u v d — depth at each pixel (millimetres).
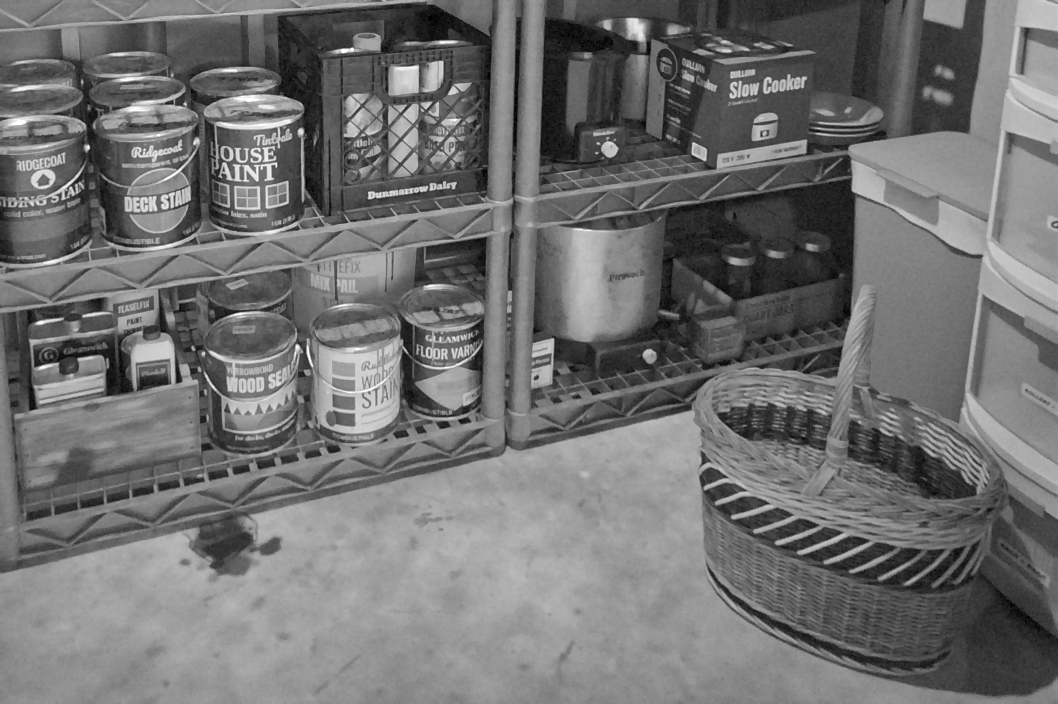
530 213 1831
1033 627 1540
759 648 1501
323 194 1746
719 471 1559
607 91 1951
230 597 1589
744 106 1967
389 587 1610
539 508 1785
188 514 1735
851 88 2604
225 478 1746
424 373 1893
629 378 2057
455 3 2592
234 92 1814
